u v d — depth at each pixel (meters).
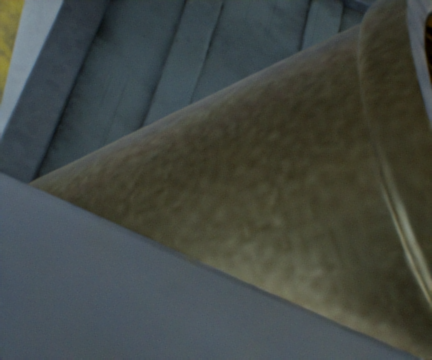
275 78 0.115
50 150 1.234
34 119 1.226
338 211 0.102
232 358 0.063
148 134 0.123
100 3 1.362
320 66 0.111
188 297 0.070
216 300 0.071
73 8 1.344
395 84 0.101
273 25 1.459
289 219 0.104
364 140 0.102
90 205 0.119
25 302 0.058
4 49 1.916
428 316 0.099
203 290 0.072
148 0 1.420
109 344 0.057
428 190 0.097
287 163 0.106
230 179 0.109
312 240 0.103
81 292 0.062
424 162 0.097
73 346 0.055
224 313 0.070
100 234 0.074
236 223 0.107
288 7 1.489
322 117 0.106
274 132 0.109
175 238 0.110
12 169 1.177
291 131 0.107
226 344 0.065
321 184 0.103
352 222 0.101
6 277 0.060
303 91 0.110
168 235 0.111
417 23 0.108
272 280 0.104
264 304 0.075
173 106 1.315
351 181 0.102
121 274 0.068
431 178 0.097
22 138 1.205
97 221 0.076
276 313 0.074
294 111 0.109
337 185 0.102
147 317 0.063
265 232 0.105
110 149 0.127
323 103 0.107
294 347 0.070
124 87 1.320
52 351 0.054
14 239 0.066
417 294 0.099
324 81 0.109
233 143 0.111
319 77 0.110
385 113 0.100
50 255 0.066
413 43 0.103
